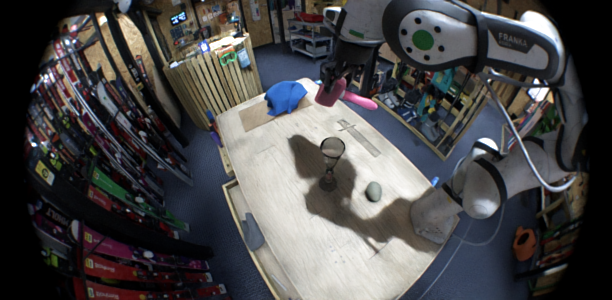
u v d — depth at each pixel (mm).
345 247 494
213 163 1763
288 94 823
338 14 212
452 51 95
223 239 1265
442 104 1610
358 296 389
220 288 923
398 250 464
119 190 505
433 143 1680
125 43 608
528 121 929
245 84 1811
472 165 261
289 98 810
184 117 2386
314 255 486
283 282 479
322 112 881
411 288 901
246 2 2821
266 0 3028
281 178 662
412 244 467
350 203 585
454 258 954
